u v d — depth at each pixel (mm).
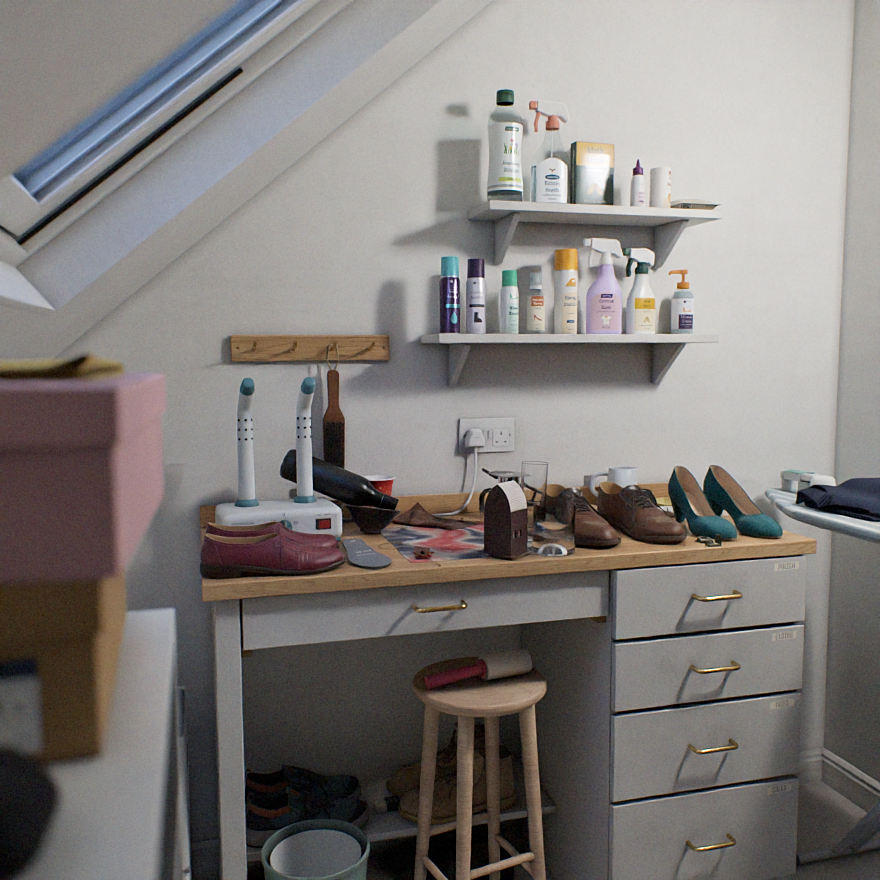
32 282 1336
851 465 2440
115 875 422
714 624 1817
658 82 2245
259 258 2015
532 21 2139
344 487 1922
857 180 2387
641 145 2249
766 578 1841
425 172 2102
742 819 1883
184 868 1748
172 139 1345
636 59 2223
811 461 2484
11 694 523
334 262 2063
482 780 2040
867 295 2363
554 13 2152
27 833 403
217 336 2006
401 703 2215
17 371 620
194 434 2013
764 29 2313
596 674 1841
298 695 2140
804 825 2344
